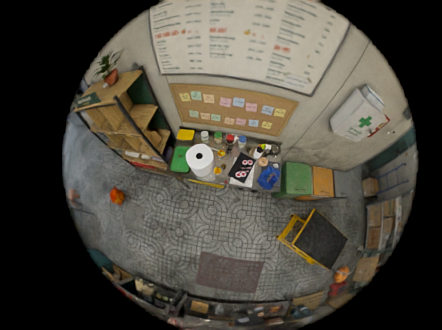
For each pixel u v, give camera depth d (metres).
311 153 1.389
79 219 1.121
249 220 1.753
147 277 1.172
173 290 1.171
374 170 2.184
